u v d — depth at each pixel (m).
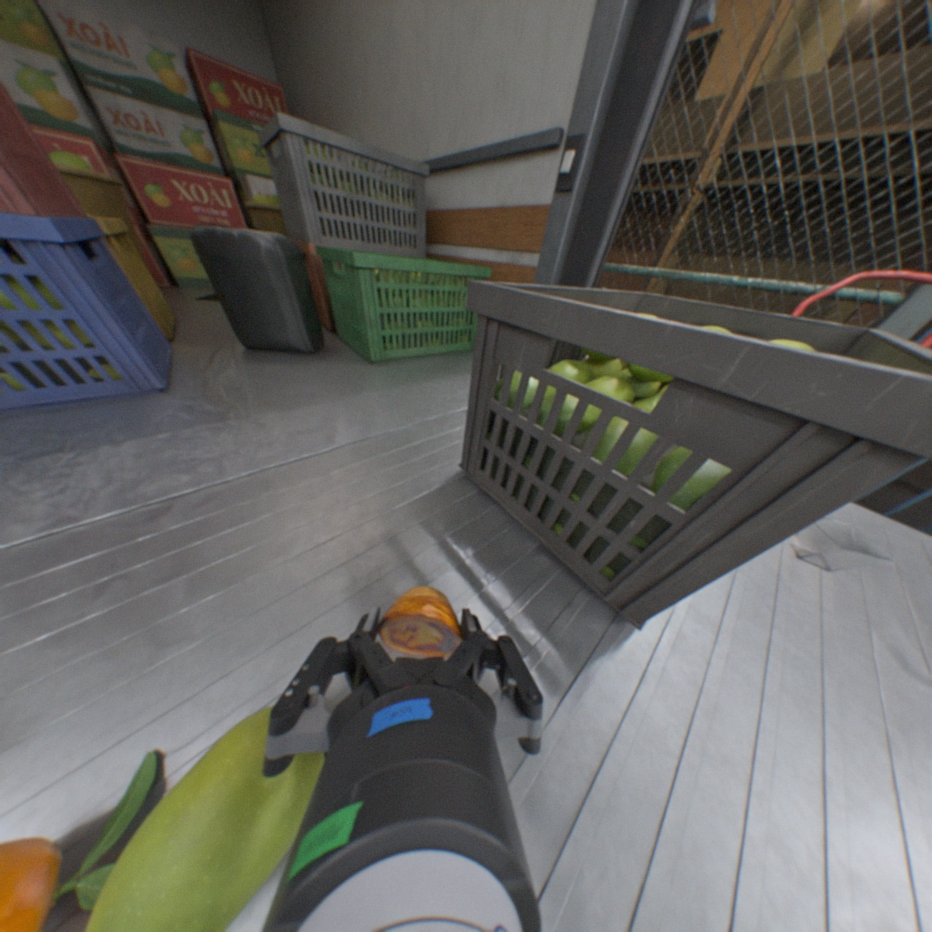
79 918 0.142
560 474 0.316
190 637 0.243
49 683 0.211
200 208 1.581
